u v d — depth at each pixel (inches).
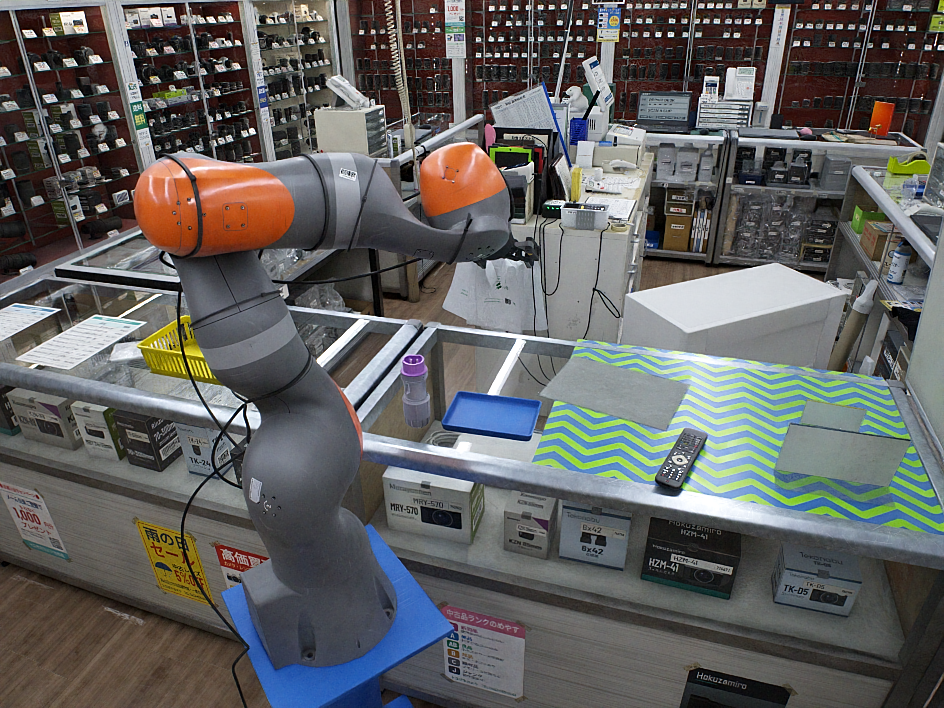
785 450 47.30
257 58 197.63
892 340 105.50
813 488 47.00
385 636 44.80
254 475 36.45
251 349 34.18
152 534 71.45
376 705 51.06
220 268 34.73
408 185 177.03
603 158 137.17
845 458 46.06
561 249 103.33
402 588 48.54
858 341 125.37
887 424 53.65
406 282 165.12
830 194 163.21
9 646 77.53
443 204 36.58
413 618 46.09
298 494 36.14
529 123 120.06
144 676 73.99
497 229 36.71
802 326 92.01
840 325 140.66
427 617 46.14
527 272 105.28
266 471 36.19
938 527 42.92
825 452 46.28
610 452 51.66
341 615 42.18
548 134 111.90
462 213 36.45
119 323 75.70
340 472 37.98
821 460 46.84
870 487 46.82
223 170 30.41
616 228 99.59
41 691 72.14
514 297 106.18
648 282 173.74
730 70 172.81
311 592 41.11
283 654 42.45
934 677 46.39
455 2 246.78
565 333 110.13
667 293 93.86
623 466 50.06
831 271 147.90
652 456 51.03
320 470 36.80
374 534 53.62
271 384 35.75
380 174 34.71
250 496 36.75
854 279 144.98
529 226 103.29
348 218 34.13
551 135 110.61
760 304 89.75
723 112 174.03
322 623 41.95
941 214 103.05
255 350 34.28
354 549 41.56
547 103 117.71
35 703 70.78
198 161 30.66
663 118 179.56
